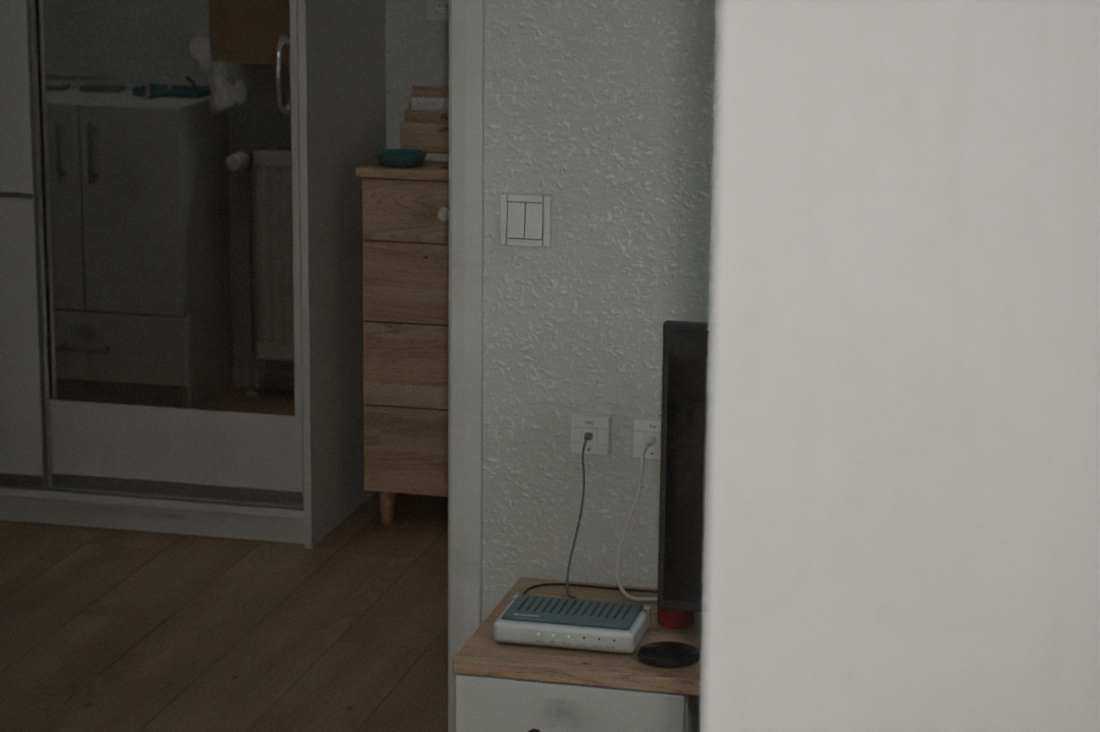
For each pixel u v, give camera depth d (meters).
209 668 4.921
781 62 0.937
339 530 5.858
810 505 0.971
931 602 0.967
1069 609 0.955
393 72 6.049
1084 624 0.955
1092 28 0.907
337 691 4.801
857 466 0.963
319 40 5.548
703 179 3.761
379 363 5.783
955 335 0.943
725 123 0.946
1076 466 0.943
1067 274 0.928
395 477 5.834
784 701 0.990
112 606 5.292
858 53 0.929
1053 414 0.941
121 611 5.260
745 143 0.946
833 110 0.936
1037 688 0.965
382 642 5.082
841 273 0.948
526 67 3.788
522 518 3.945
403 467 5.824
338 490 5.882
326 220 5.672
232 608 5.286
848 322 0.952
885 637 0.975
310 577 5.502
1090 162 0.918
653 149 3.769
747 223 0.953
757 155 0.946
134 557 5.634
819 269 0.950
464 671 3.564
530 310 3.869
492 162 3.833
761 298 0.958
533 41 3.777
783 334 0.959
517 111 3.806
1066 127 0.917
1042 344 0.936
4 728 4.595
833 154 0.939
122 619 5.209
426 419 5.785
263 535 5.767
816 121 0.938
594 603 3.687
